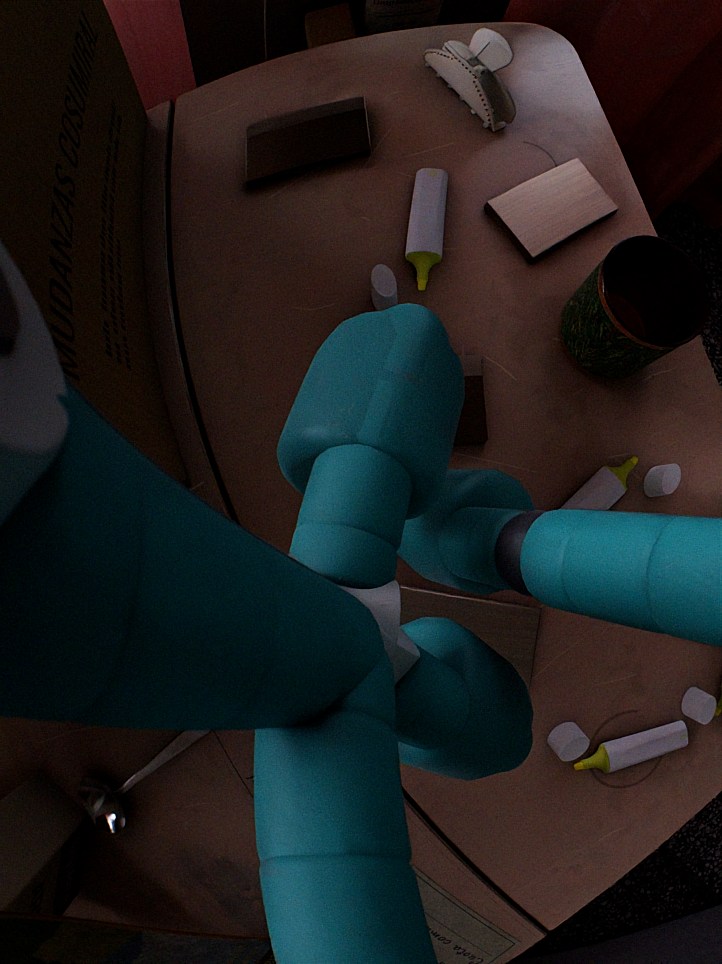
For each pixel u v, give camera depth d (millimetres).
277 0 181
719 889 1303
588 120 353
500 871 288
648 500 387
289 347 225
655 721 381
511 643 306
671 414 403
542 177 321
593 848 337
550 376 339
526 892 298
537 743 319
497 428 315
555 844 318
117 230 96
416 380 51
